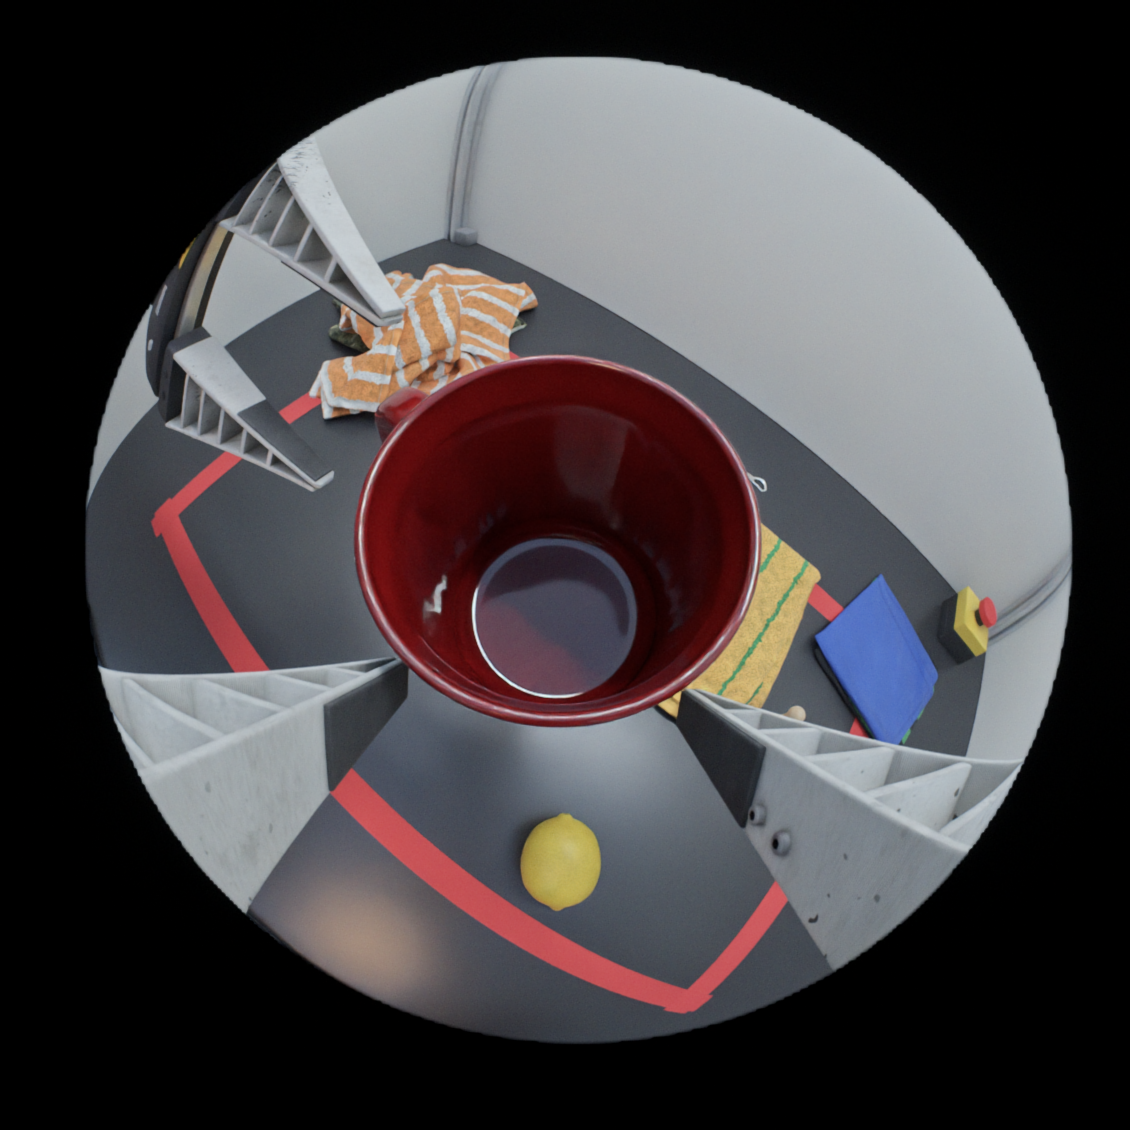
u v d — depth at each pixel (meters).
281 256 0.085
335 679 0.076
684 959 0.245
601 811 0.302
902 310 0.346
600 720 0.071
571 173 0.465
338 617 0.328
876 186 0.251
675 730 0.343
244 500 0.353
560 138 0.425
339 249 0.085
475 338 0.472
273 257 0.408
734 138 0.314
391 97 0.274
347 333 0.463
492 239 0.626
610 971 0.234
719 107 0.282
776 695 0.375
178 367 0.117
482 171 0.527
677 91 0.285
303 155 0.070
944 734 0.388
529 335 0.537
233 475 0.361
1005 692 0.367
